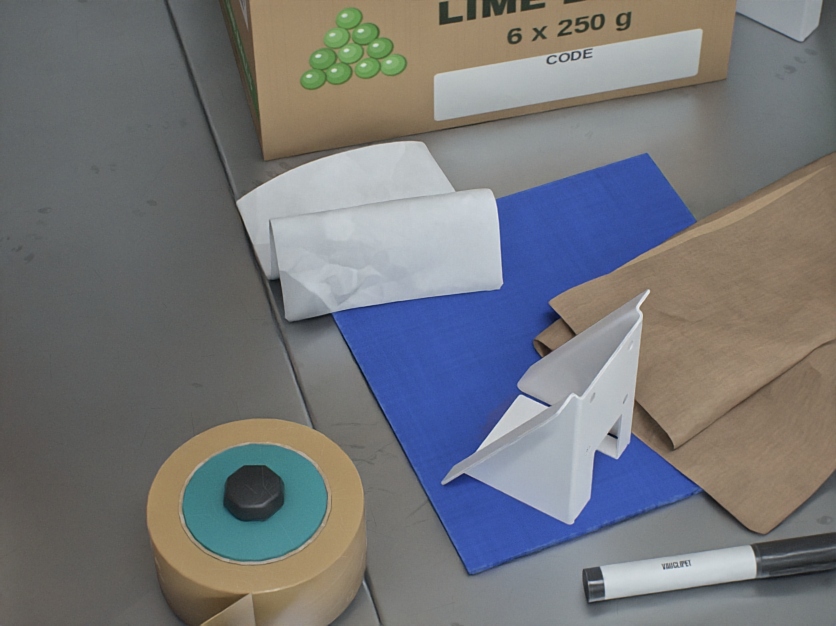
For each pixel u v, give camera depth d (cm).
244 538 97.9
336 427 109.5
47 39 131.5
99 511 105.8
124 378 111.9
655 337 109.3
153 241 119.0
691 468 106.5
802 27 129.6
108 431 109.4
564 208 120.0
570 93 125.7
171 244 118.9
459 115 124.7
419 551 103.9
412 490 106.5
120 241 119.1
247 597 96.1
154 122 126.0
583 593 102.1
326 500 99.5
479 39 120.6
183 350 113.3
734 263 114.2
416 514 105.5
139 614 101.2
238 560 97.3
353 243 112.3
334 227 112.1
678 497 105.6
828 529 104.6
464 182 122.1
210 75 128.9
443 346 112.8
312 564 97.1
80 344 113.7
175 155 124.0
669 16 123.0
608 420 102.5
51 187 122.2
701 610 101.3
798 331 109.2
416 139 124.7
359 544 99.6
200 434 102.6
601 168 122.3
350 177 119.1
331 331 114.1
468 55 121.3
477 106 124.5
